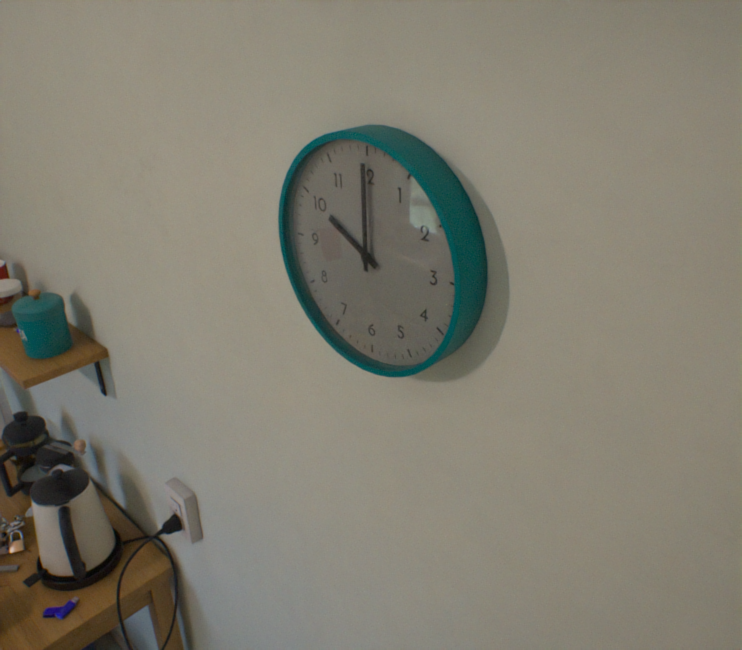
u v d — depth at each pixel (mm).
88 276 1300
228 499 1187
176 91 860
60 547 1403
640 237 490
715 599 550
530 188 541
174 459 1307
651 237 484
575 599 663
